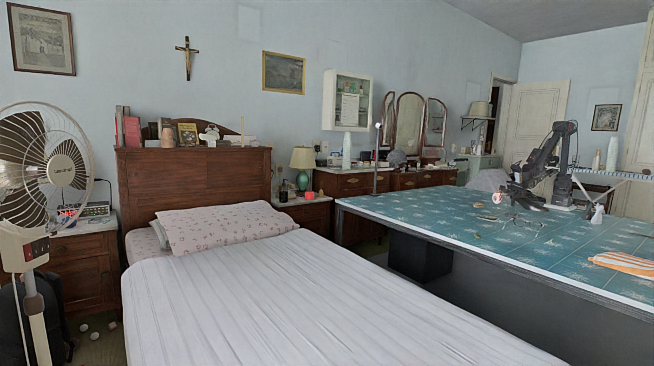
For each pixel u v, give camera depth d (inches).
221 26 85.12
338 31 109.28
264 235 63.46
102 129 72.71
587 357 49.10
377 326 36.18
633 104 141.38
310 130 109.30
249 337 33.47
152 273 46.12
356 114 112.80
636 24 153.97
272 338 33.39
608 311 62.84
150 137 74.10
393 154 120.24
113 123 73.85
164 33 77.07
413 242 73.83
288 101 101.99
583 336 54.52
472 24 159.93
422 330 35.50
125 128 67.67
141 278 45.03
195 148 72.63
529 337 54.04
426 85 144.89
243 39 89.46
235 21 87.17
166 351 30.40
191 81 82.93
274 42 95.43
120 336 62.98
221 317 36.81
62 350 53.06
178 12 78.11
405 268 76.58
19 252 30.96
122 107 74.41
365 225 112.02
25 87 63.13
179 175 72.20
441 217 63.34
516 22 163.55
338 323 36.36
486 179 110.52
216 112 88.43
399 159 118.99
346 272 49.84
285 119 102.47
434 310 39.23
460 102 165.20
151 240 61.68
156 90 78.24
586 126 175.39
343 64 113.15
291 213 90.31
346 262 53.18
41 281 51.57
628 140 143.99
